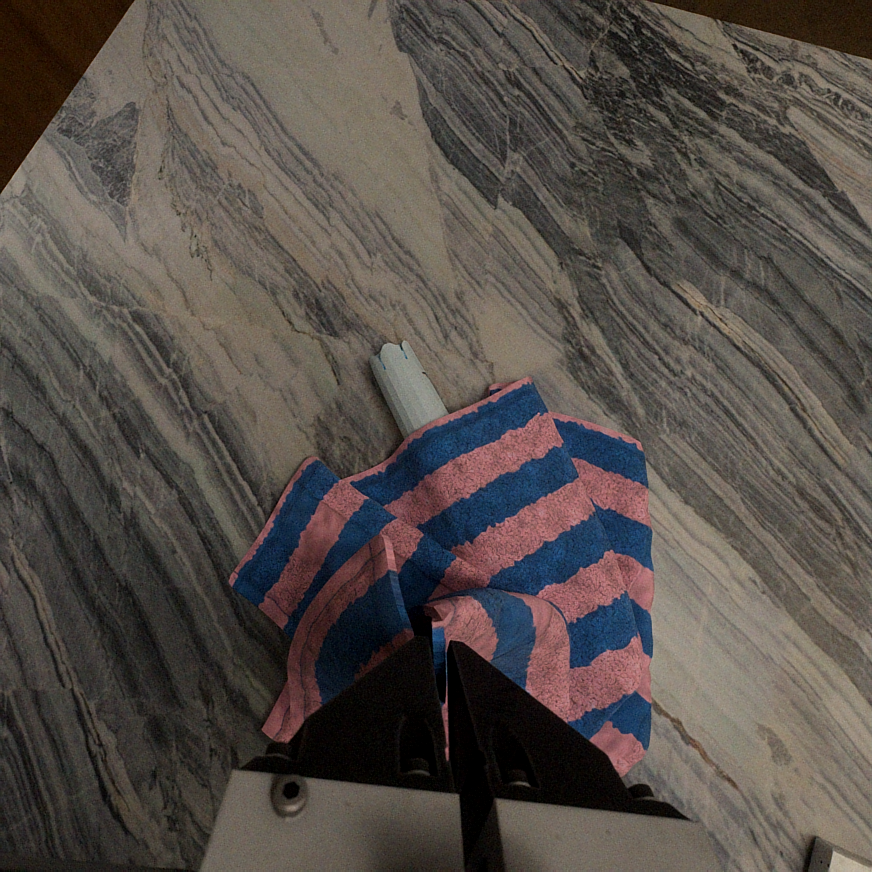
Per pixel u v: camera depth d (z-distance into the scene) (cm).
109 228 40.3
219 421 36.1
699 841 9.7
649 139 39.9
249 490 34.9
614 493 32.6
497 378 35.9
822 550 32.4
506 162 40.0
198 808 30.6
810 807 29.2
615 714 29.5
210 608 33.2
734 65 41.1
